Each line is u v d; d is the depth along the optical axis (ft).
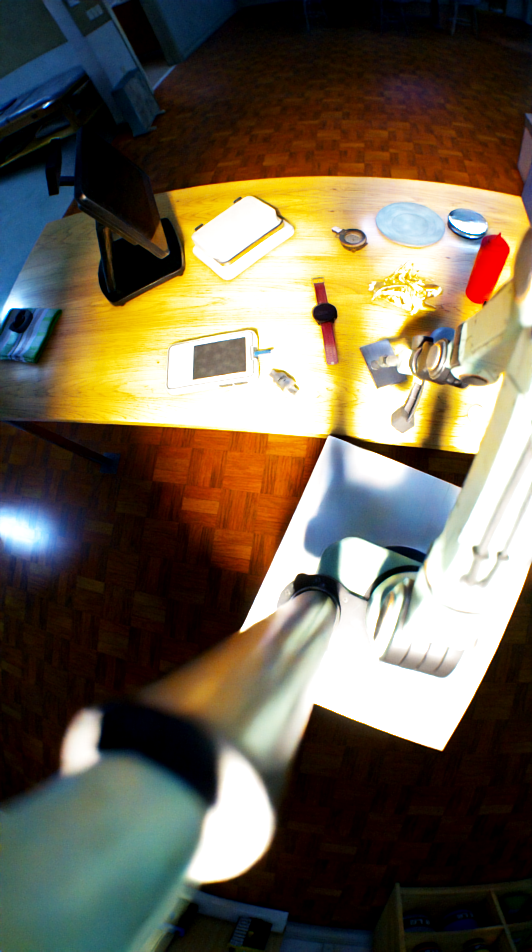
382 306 2.427
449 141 5.636
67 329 2.937
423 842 3.568
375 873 3.558
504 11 6.989
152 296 2.810
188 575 4.899
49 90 5.785
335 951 2.829
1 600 5.413
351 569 1.461
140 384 2.654
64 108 6.196
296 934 3.215
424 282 2.408
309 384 2.411
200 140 6.866
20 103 6.170
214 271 2.720
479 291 2.177
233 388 2.504
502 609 1.837
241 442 5.107
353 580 1.451
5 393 2.956
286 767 0.288
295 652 0.527
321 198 2.728
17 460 5.845
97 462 5.187
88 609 5.076
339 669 1.946
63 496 5.502
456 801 3.642
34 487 5.656
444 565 0.792
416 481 2.064
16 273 7.046
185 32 8.050
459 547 0.728
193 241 2.864
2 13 3.209
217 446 5.160
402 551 1.867
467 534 0.701
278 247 2.684
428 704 1.813
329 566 1.479
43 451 5.750
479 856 3.316
